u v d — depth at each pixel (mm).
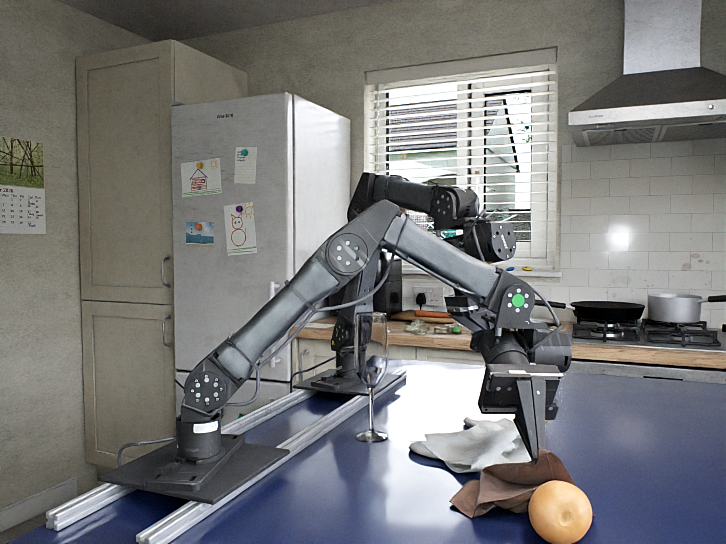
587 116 1942
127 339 2721
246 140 2351
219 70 2834
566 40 2411
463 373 1483
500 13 2515
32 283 2597
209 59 2763
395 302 2556
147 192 2629
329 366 2289
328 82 2867
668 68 2051
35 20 2580
